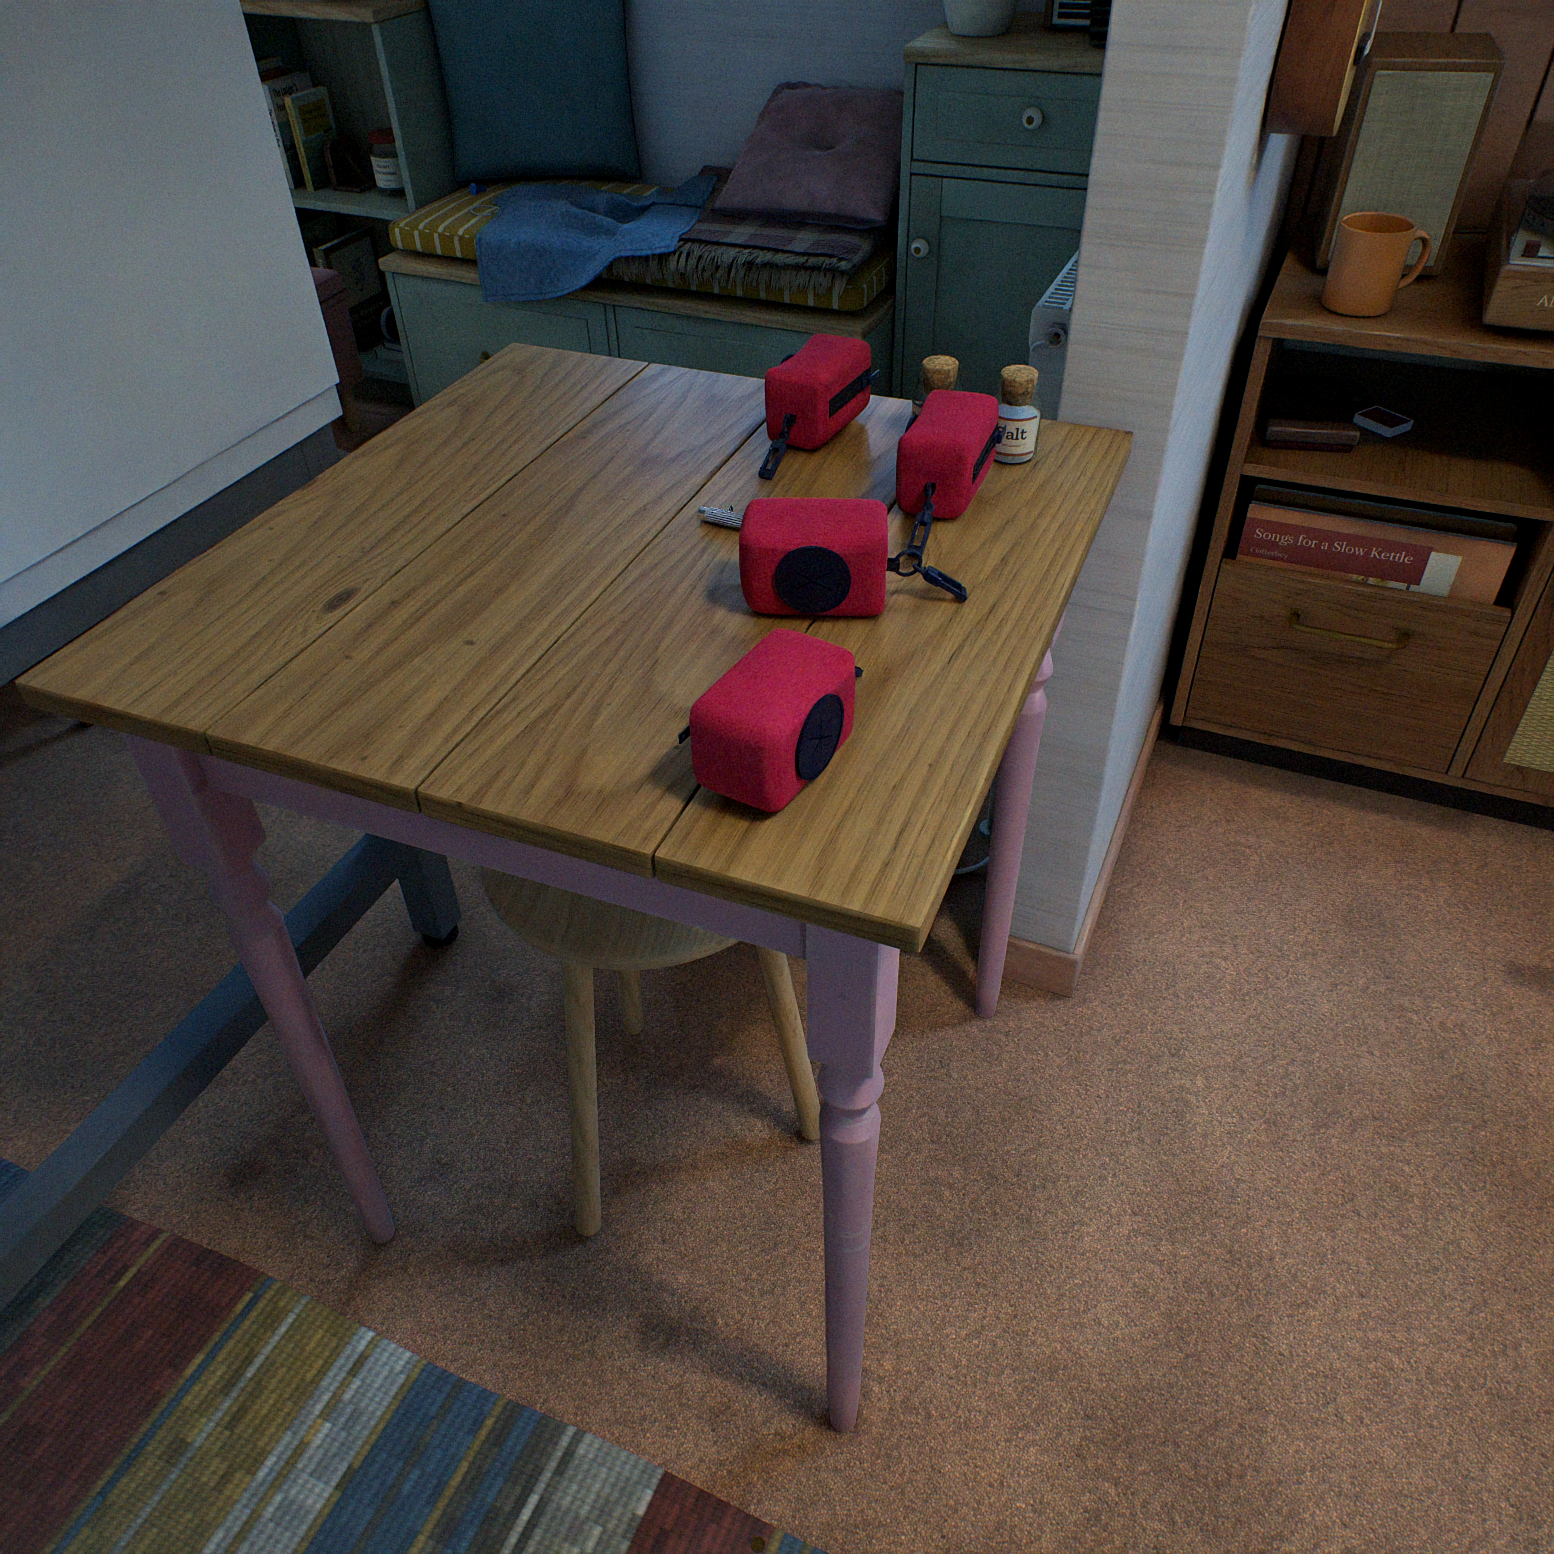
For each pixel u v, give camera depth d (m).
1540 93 1.649
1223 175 0.996
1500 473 1.605
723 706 0.703
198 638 0.894
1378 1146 1.427
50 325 0.935
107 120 0.941
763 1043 1.553
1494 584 1.653
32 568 0.972
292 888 1.779
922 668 0.848
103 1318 1.301
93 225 0.949
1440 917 1.693
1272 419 1.671
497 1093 1.505
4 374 0.911
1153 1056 1.527
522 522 1.015
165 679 0.856
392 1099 1.502
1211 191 0.996
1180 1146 1.431
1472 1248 1.333
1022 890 1.532
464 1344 1.274
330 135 2.829
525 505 1.038
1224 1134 1.442
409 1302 1.309
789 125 2.409
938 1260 1.331
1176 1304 1.291
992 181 2.176
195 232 1.033
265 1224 1.381
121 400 1.004
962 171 2.180
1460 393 1.790
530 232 2.478
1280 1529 1.134
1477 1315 1.279
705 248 2.292
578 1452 1.189
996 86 2.080
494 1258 1.344
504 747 0.792
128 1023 1.600
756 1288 1.312
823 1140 0.901
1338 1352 1.252
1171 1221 1.361
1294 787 1.901
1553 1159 1.412
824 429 1.081
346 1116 1.220
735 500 1.037
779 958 1.244
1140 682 1.519
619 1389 1.236
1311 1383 1.229
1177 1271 1.318
